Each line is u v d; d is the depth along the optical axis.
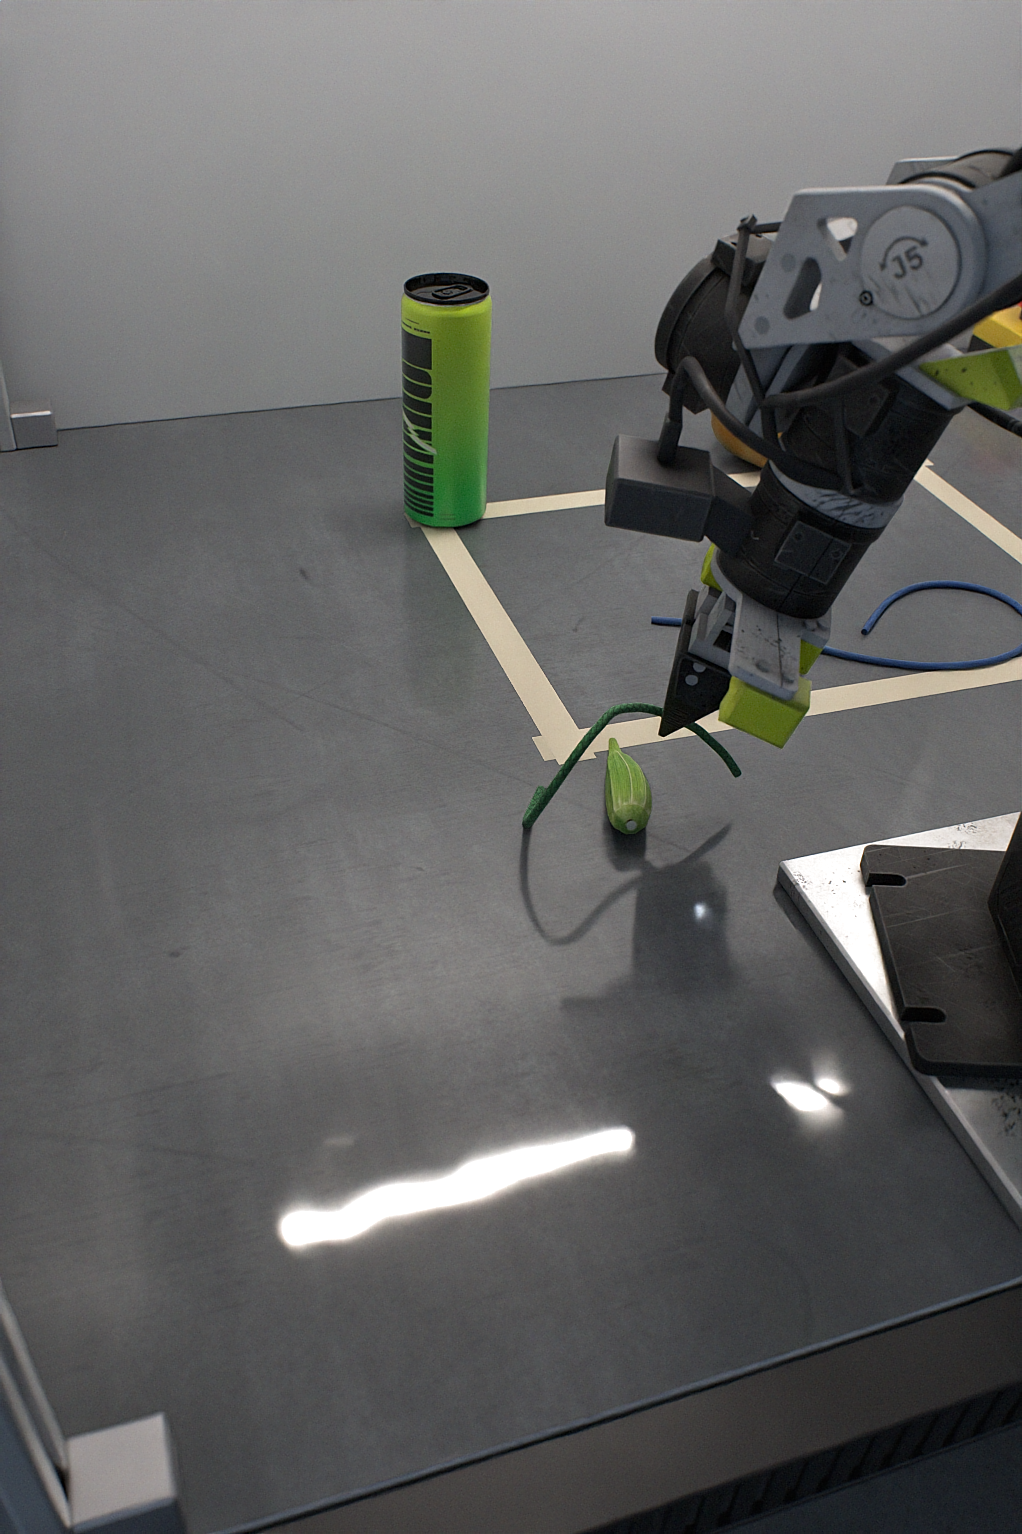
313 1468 0.394
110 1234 0.454
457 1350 0.426
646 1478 0.398
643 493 0.520
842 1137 0.497
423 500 0.859
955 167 0.432
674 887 0.605
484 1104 0.504
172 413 0.995
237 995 0.543
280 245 0.944
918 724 0.715
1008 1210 0.472
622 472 0.522
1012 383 0.456
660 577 0.832
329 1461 0.396
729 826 0.641
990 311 0.361
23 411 0.936
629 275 1.043
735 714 0.513
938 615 0.808
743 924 0.587
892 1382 0.425
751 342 0.489
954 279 0.423
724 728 0.705
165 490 0.904
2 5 0.801
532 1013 0.541
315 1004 0.541
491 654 0.754
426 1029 0.532
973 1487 1.257
